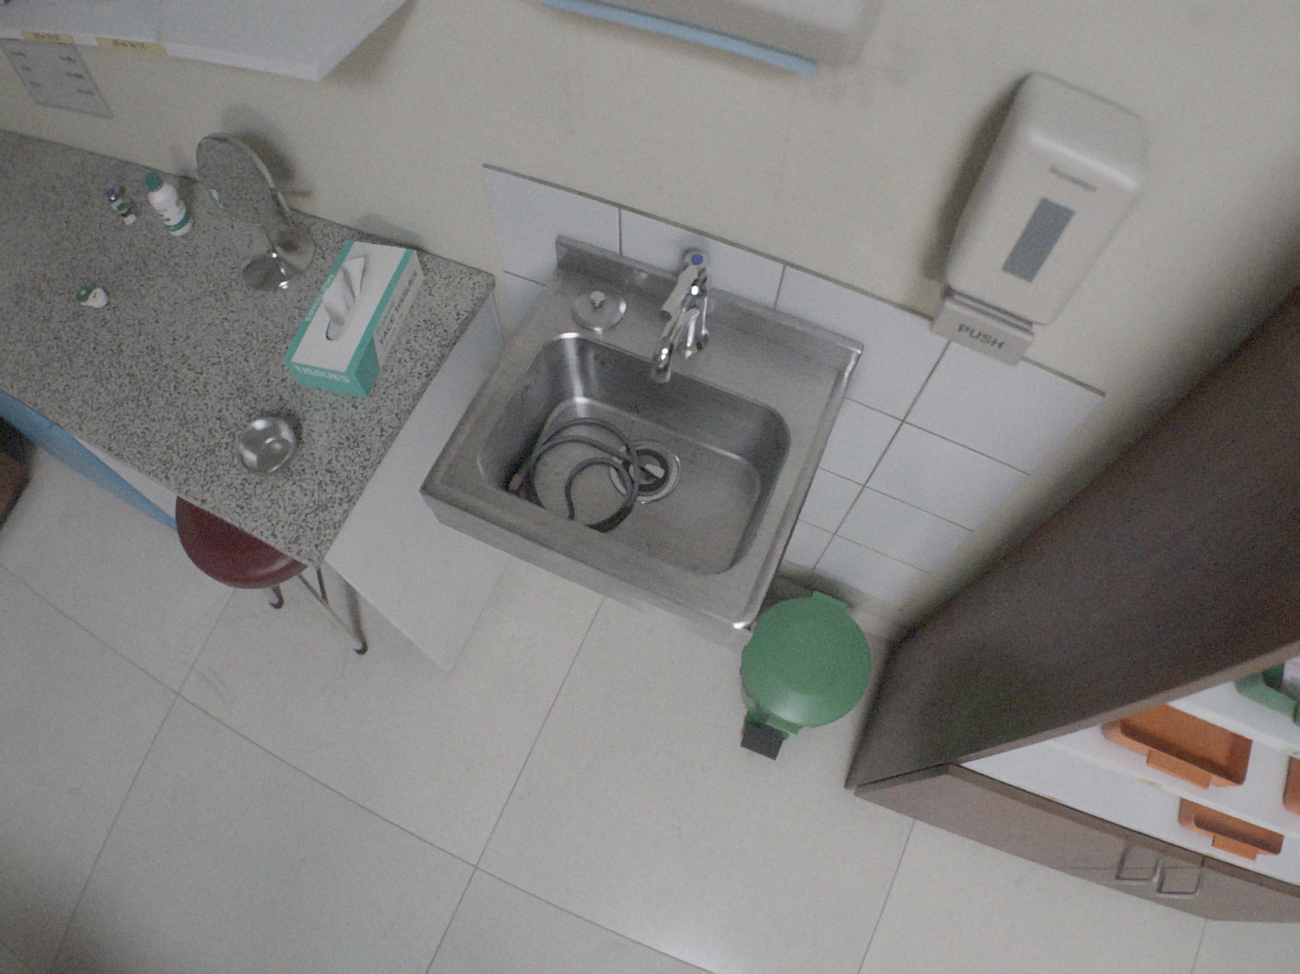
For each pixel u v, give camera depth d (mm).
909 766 1191
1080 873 1361
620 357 952
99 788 1486
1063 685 765
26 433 1546
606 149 800
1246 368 597
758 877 1498
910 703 1351
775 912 1470
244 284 1083
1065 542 919
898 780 1229
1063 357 781
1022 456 949
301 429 987
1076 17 471
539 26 681
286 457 934
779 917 1466
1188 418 690
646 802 1552
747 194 780
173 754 1533
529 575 1735
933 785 1114
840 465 1159
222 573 1205
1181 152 520
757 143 715
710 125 718
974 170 636
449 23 712
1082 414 832
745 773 1582
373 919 1429
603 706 1628
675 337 834
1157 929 1444
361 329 981
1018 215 551
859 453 1109
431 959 1405
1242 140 481
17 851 1403
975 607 1201
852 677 1377
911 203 700
